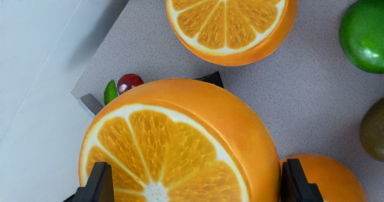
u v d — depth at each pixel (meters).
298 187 0.207
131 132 0.230
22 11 0.392
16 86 0.484
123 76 0.487
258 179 0.212
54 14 0.438
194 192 0.222
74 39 0.510
